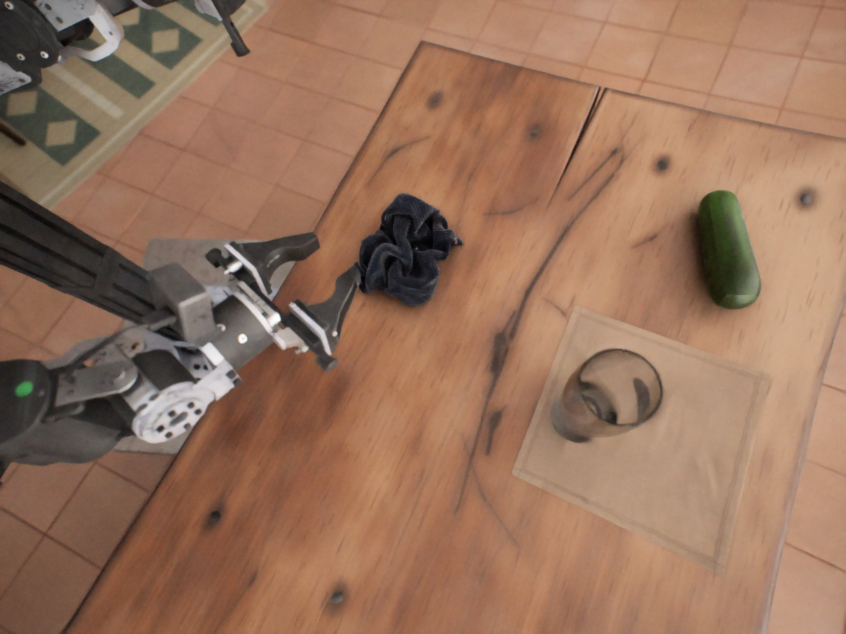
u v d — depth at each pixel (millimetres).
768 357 531
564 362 555
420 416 556
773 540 476
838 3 1602
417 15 1834
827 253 561
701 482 498
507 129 673
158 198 1701
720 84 1564
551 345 564
